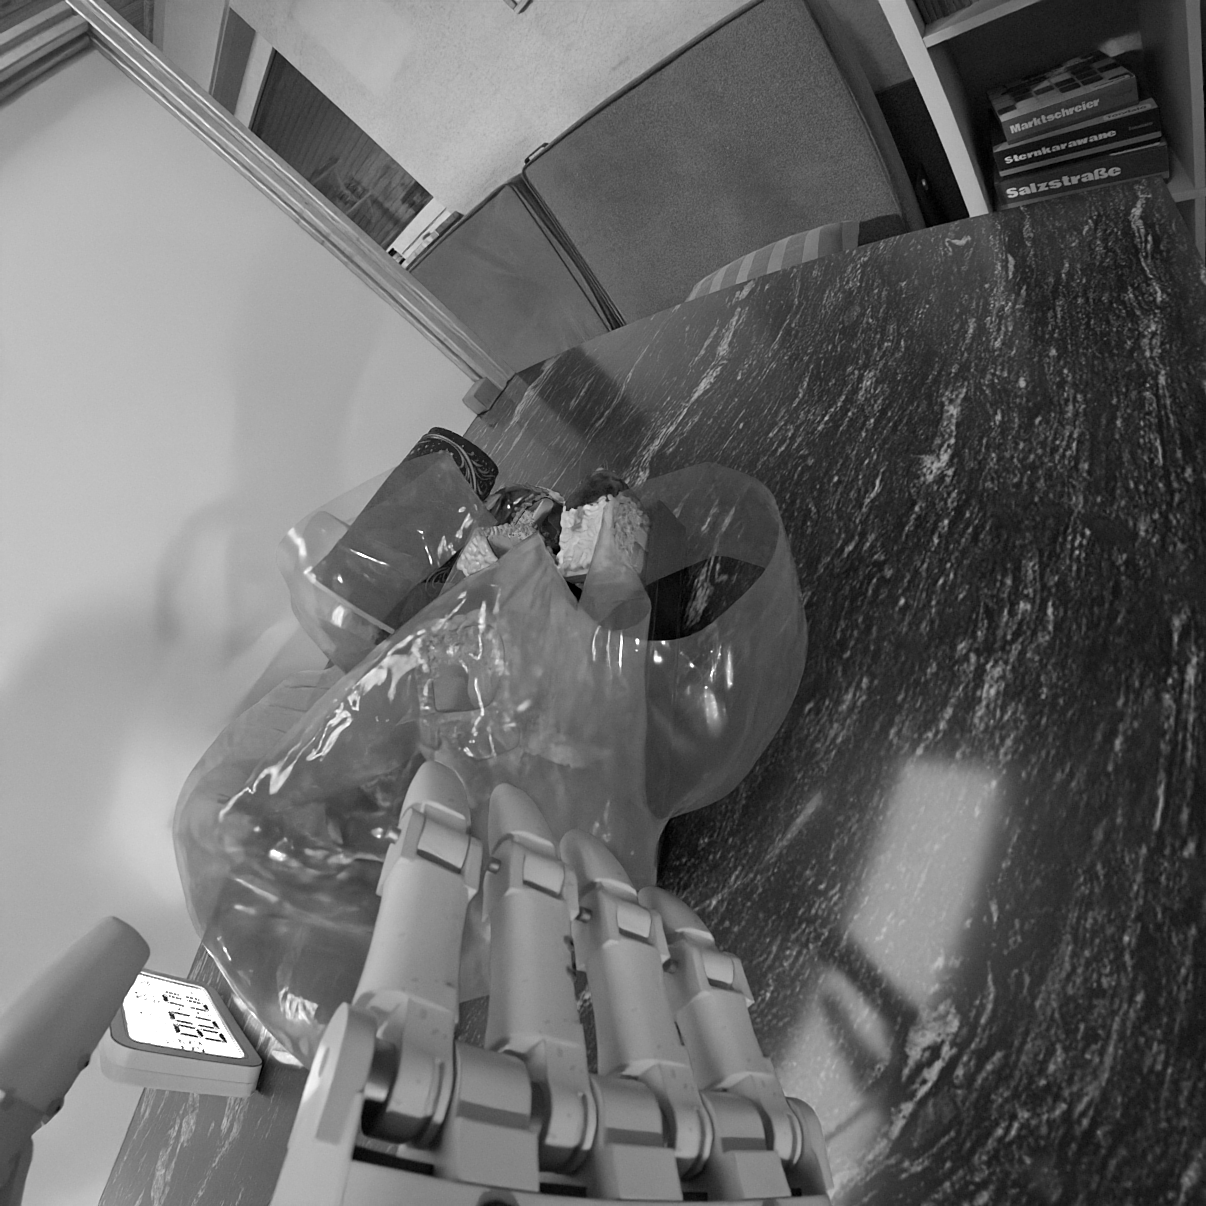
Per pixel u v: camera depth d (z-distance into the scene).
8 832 0.308
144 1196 0.263
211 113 0.359
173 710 0.420
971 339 0.220
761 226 1.046
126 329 0.365
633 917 0.101
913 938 0.126
